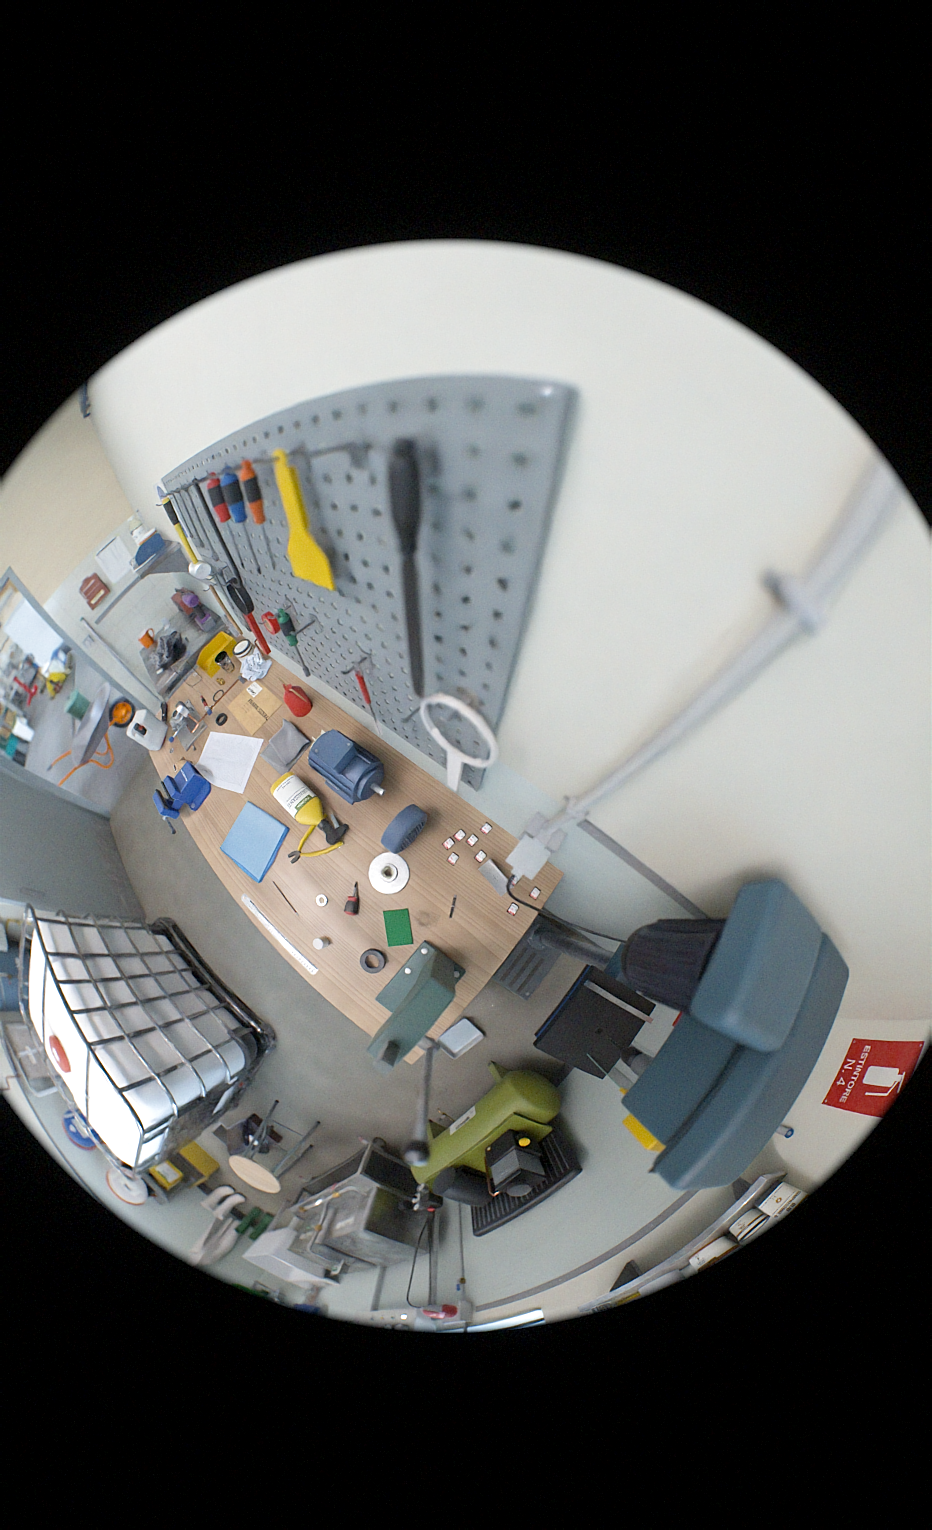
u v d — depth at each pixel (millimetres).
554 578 212
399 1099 1188
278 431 153
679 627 170
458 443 131
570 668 284
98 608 887
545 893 805
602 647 238
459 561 236
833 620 66
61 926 545
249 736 973
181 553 749
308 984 1440
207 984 1245
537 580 225
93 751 1625
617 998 586
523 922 778
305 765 933
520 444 114
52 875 753
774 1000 144
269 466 208
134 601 1128
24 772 739
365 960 726
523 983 1425
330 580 316
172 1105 385
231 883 793
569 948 1045
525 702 378
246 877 803
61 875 839
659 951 343
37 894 554
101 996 508
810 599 66
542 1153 644
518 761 512
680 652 185
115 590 937
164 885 1580
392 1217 424
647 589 166
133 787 1842
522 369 65
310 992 1423
